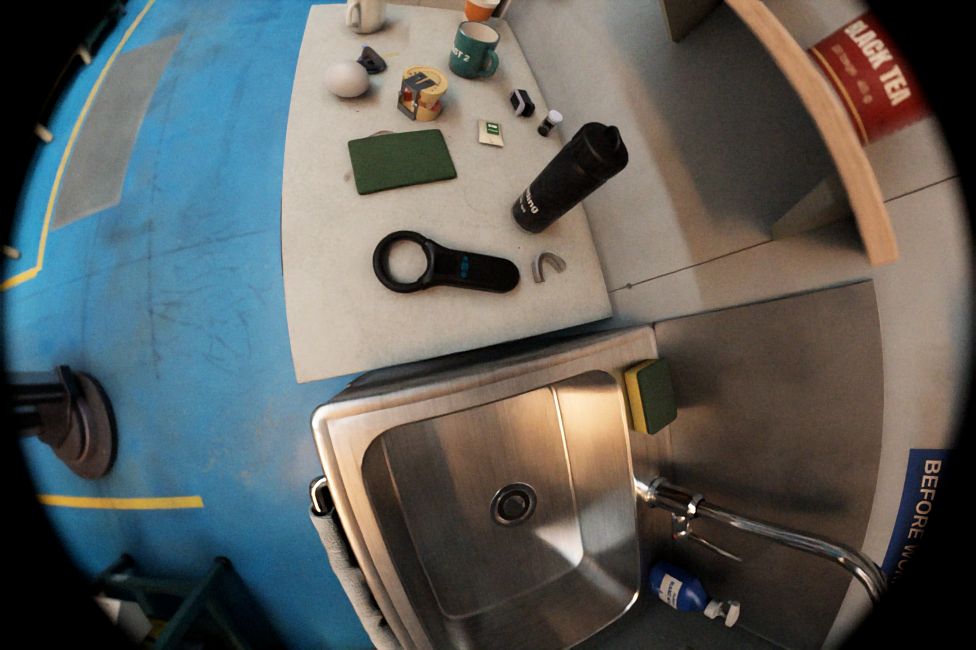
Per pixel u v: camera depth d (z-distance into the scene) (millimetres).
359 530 237
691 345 347
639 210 400
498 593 403
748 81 196
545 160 496
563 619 338
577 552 467
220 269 877
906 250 101
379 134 397
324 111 371
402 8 460
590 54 389
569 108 480
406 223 391
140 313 715
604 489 410
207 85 891
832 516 150
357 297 354
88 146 584
